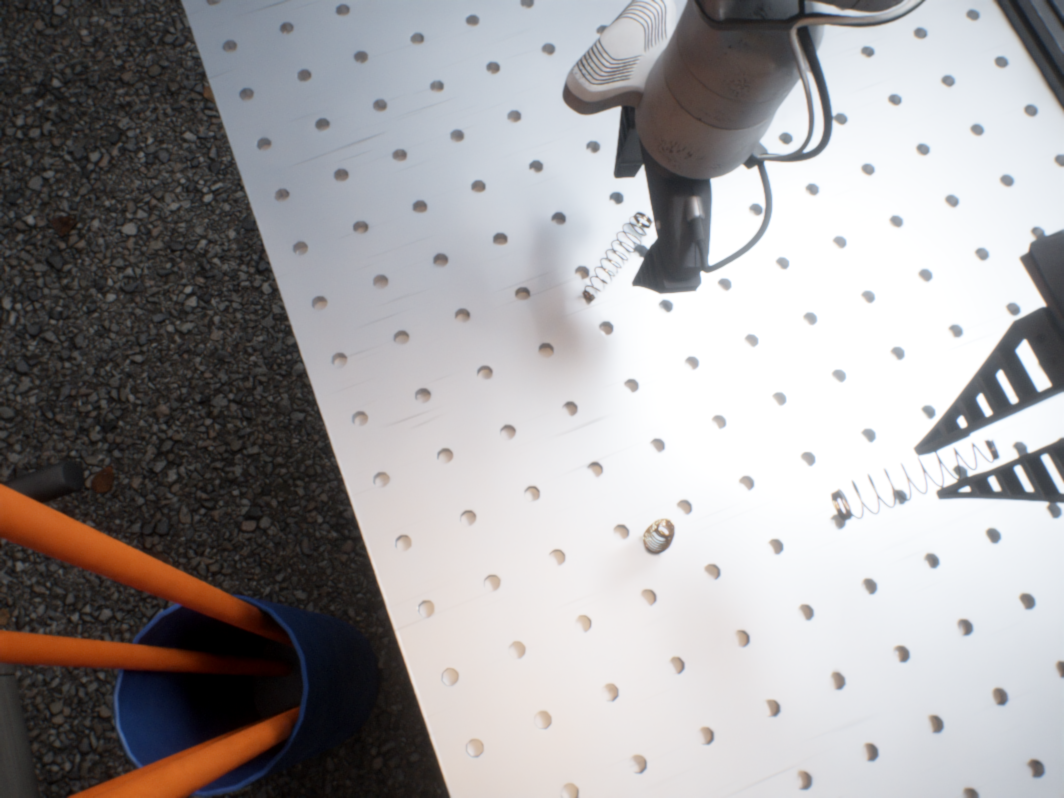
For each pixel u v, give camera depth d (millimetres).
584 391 728
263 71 806
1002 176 784
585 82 528
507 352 736
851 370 733
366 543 695
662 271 605
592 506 703
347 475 709
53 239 1645
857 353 736
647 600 696
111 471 1529
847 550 694
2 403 1563
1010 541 696
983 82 804
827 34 817
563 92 541
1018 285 752
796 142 788
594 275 754
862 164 782
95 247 1641
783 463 712
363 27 818
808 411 723
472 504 703
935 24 820
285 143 787
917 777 651
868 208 771
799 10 419
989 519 701
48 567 1489
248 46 813
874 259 759
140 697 1015
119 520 1510
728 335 740
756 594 685
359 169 780
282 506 1516
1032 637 677
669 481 708
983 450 715
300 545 1499
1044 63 799
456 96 799
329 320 743
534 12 823
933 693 667
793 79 464
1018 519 701
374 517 700
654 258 615
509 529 698
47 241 1644
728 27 421
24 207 1662
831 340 739
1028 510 703
